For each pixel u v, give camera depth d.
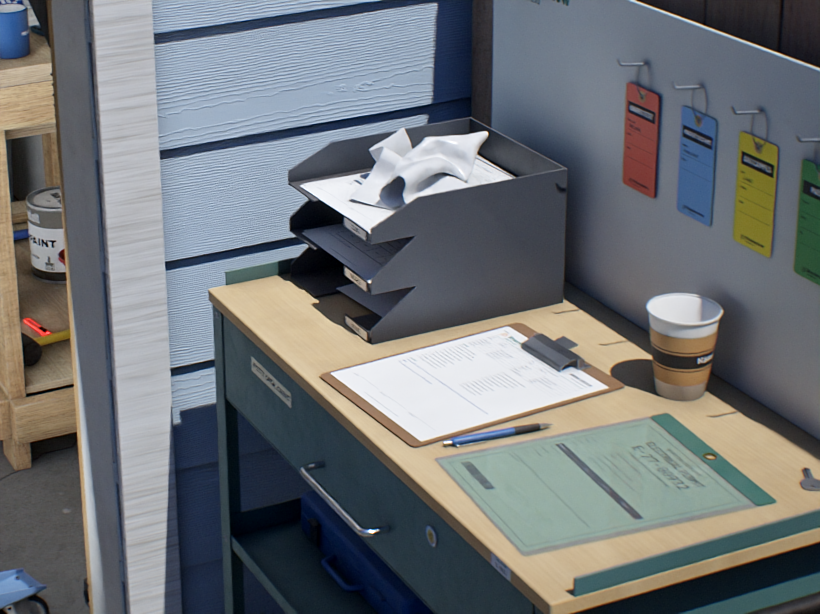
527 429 2.209
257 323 2.543
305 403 2.407
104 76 2.637
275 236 2.853
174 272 2.814
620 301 2.513
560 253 2.539
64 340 4.127
